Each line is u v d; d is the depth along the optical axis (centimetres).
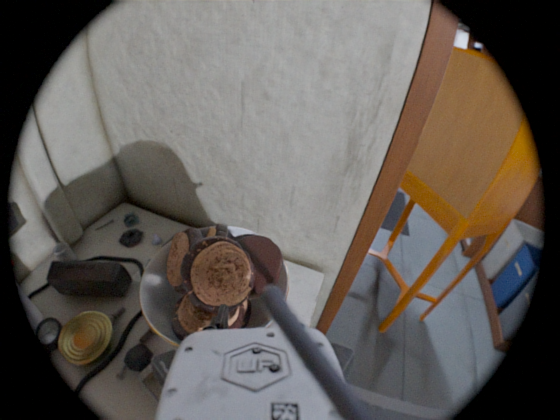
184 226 58.0
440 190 84.0
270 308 6.9
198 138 43.8
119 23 35.0
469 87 66.7
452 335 125.9
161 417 8.7
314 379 5.5
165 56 36.3
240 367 12.0
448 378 106.3
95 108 47.9
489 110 61.4
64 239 45.9
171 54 35.8
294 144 37.7
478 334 125.9
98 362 31.5
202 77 36.5
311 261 52.0
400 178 34.1
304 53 29.5
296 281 48.0
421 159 91.6
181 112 41.8
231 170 45.4
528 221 142.4
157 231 55.8
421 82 26.3
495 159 62.2
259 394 10.1
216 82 36.2
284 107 34.8
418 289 99.0
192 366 12.1
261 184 44.7
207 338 14.8
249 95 35.6
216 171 46.9
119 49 38.2
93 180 53.1
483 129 64.7
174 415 8.8
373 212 39.0
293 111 34.7
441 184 83.3
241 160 43.2
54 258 45.9
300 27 27.8
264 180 43.9
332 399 5.0
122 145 52.9
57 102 39.1
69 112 42.5
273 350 13.6
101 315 35.4
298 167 39.8
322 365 5.5
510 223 144.3
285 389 10.5
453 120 75.0
